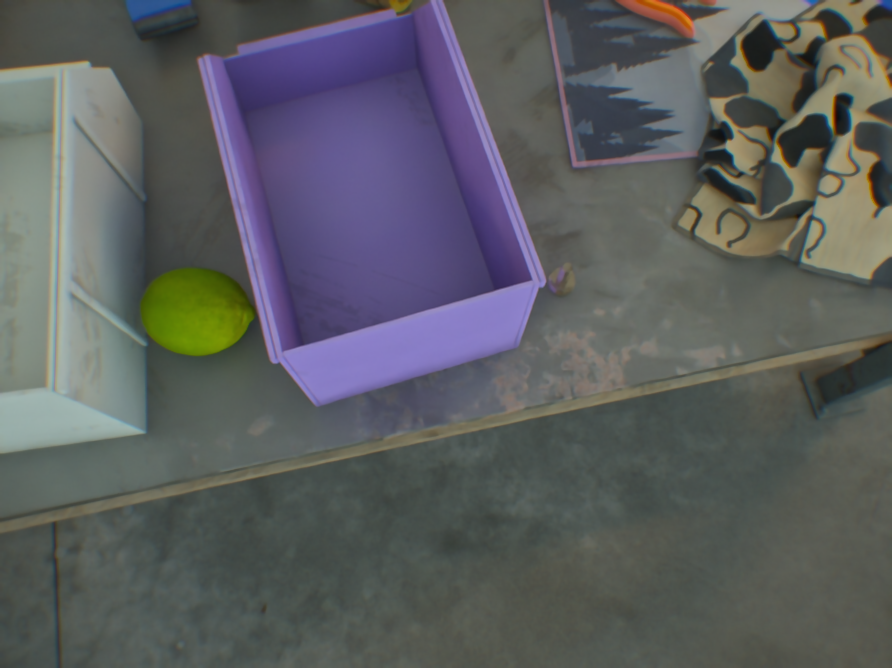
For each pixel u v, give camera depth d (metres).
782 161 0.523
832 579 1.251
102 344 0.430
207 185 0.537
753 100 0.556
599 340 0.502
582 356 0.498
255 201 0.450
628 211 0.533
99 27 0.579
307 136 0.546
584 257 0.521
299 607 1.229
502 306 0.404
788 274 0.519
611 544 1.265
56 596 1.235
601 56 0.573
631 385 0.493
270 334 0.376
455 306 0.382
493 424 1.110
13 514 0.463
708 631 1.223
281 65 0.524
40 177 0.533
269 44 0.510
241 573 1.245
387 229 0.523
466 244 0.519
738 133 0.537
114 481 0.469
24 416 0.401
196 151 0.545
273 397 0.487
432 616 1.226
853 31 0.579
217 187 0.536
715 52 0.571
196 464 0.473
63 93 0.420
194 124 0.553
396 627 1.220
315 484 1.292
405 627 1.220
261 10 0.586
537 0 0.592
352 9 0.587
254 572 1.246
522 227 0.396
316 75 0.542
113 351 0.444
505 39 0.580
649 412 1.338
